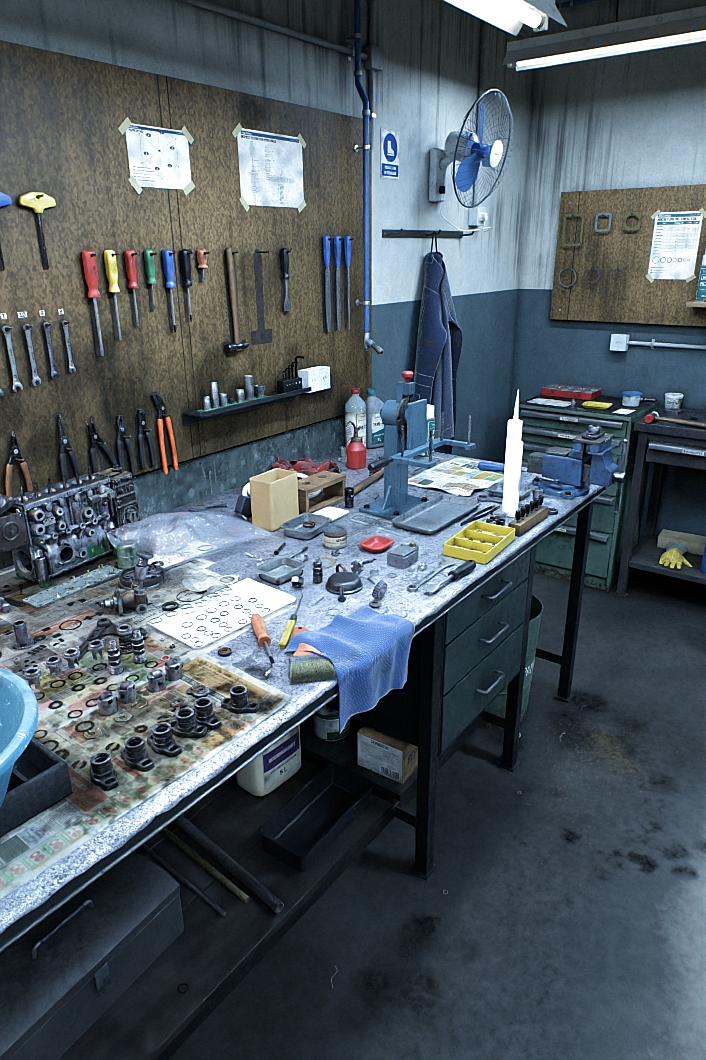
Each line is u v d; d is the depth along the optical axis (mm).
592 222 3585
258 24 2144
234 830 1944
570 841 2154
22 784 1022
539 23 1722
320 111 2401
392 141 2791
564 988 1727
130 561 1841
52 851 980
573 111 3521
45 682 1366
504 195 3599
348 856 1889
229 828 1951
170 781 1108
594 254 3625
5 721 1045
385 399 3139
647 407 3550
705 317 3411
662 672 3000
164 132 1946
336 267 2615
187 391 2204
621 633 3306
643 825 2210
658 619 3425
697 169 3284
